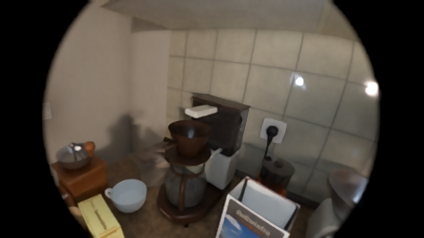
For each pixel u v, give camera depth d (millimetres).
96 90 746
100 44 693
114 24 718
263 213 260
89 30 622
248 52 506
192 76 646
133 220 369
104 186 419
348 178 361
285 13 316
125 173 535
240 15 383
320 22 311
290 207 224
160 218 392
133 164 593
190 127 425
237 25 476
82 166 358
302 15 303
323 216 333
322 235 292
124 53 822
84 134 745
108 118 848
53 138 601
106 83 784
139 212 397
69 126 666
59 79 572
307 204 491
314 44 401
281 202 234
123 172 538
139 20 749
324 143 441
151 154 635
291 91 463
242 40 507
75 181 319
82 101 697
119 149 967
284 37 438
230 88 568
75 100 665
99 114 795
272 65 476
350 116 389
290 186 524
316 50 402
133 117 951
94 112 767
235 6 331
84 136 747
